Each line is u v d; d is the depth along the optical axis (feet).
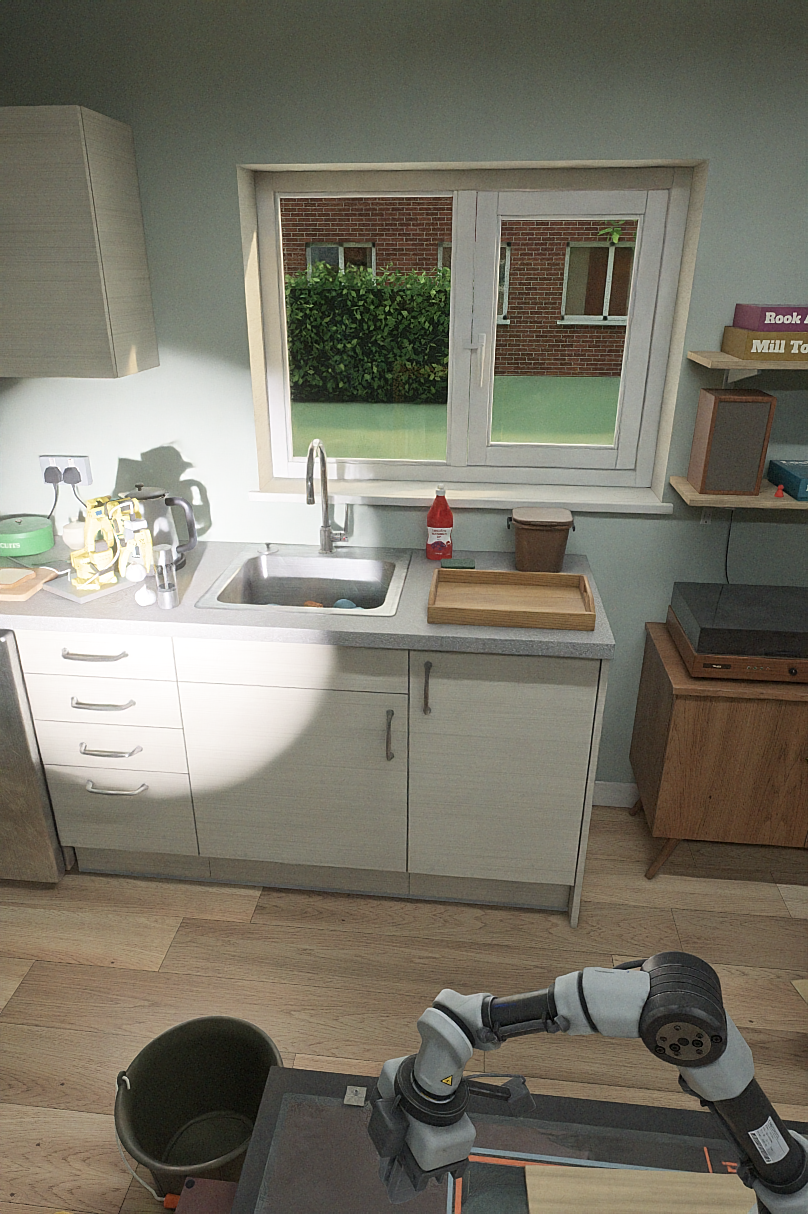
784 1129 2.152
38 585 6.889
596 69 6.196
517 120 6.391
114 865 7.866
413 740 6.634
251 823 7.185
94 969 6.831
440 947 7.055
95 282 6.309
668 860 8.094
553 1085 5.864
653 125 6.303
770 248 6.557
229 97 6.549
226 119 6.616
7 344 6.588
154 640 6.520
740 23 5.981
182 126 6.673
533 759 6.579
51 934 7.187
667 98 6.221
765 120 6.208
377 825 7.036
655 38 6.075
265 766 6.911
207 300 7.219
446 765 6.698
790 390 6.981
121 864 7.850
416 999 6.552
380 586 7.718
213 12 6.323
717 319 6.817
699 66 6.116
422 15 6.179
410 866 7.183
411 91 6.391
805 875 7.897
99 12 6.409
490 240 7.300
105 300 6.390
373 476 8.283
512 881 7.393
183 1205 3.354
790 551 7.557
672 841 7.673
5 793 7.193
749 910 7.465
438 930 7.236
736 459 6.620
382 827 7.039
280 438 8.229
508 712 6.425
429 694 6.438
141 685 6.713
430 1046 2.306
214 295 7.195
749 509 7.439
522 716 6.425
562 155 6.454
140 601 6.522
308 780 6.921
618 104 6.272
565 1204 3.143
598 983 2.104
